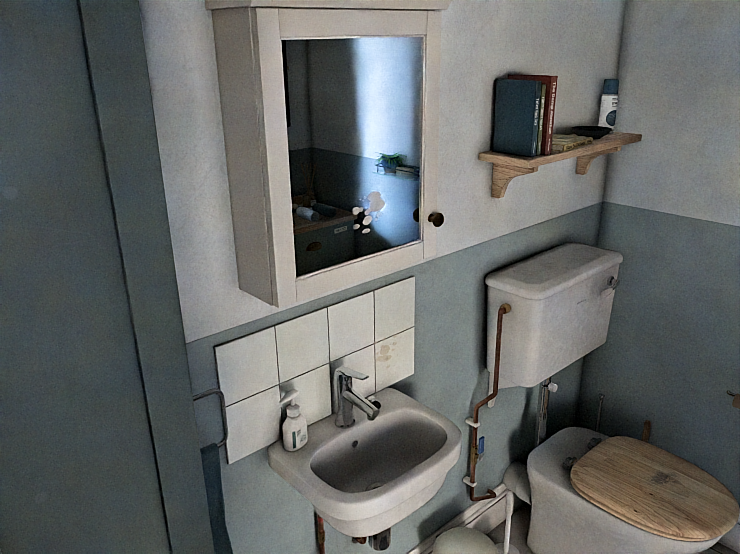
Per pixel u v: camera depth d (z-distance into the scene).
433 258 1.746
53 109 0.627
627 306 2.338
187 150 1.181
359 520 1.362
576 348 2.035
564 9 1.851
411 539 2.041
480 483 2.247
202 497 0.871
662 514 1.791
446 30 1.551
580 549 2.086
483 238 1.878
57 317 0.683
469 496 2.219
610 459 2.023
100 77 0.641
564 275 1.887
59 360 0.696
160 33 1.091
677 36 1.974
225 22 1.113
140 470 0.803
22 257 0.643
